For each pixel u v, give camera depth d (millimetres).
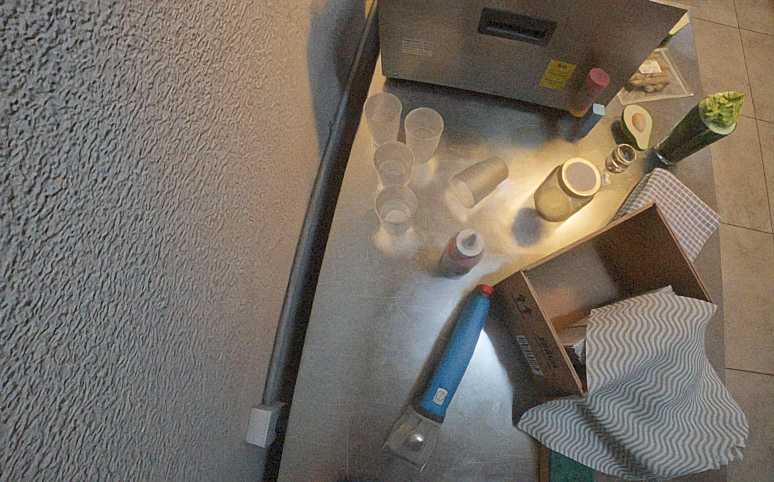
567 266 668
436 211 694
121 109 264
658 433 481
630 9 486
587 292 656
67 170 228
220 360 520
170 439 402
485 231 687
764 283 1406
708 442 463
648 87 781
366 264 663
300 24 577
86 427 274
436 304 648
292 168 696
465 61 670
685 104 793
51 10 197
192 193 390
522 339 583
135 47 263
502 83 709
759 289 1398
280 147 618
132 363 325
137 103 280
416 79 746
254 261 598
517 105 767
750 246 1451
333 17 728
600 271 667
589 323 515
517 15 542
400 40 645
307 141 750
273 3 469
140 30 264
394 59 697
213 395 507
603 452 537
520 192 711
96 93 238
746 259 1433
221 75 395
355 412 594
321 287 649
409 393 606
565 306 648
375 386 607
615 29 526
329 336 627
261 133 534
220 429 541
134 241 308
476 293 598
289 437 578
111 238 279
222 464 558
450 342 566
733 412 487
